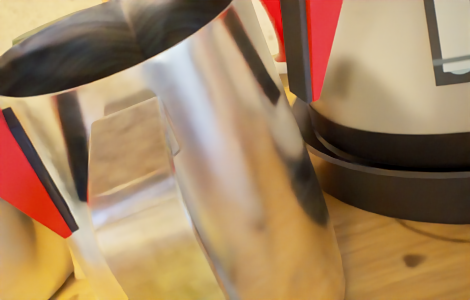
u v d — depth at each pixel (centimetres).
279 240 12.8
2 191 9.6
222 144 11.5
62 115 10.7
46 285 21.8
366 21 16.8
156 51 17.5
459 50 15.4
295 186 13.3
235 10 11.6
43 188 10.1
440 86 16.2
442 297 15.0
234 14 11.6
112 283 12.9
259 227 12.4
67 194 11.9
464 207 16.8
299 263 13.4
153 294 7.9
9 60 14.4
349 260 17.8
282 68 35.1
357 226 19.4
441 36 15.5
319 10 11.6
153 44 17.4
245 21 12.0
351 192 19.8
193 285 8.0
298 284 13.5
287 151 13.1
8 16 44.3
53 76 16.0
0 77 13.8
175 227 7.5
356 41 17.5
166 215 7.5
